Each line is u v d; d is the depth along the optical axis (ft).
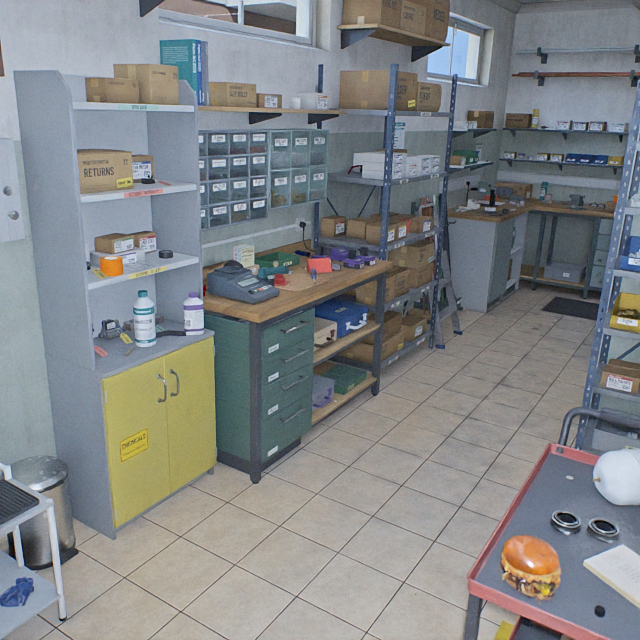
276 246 12.480
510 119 22.015
